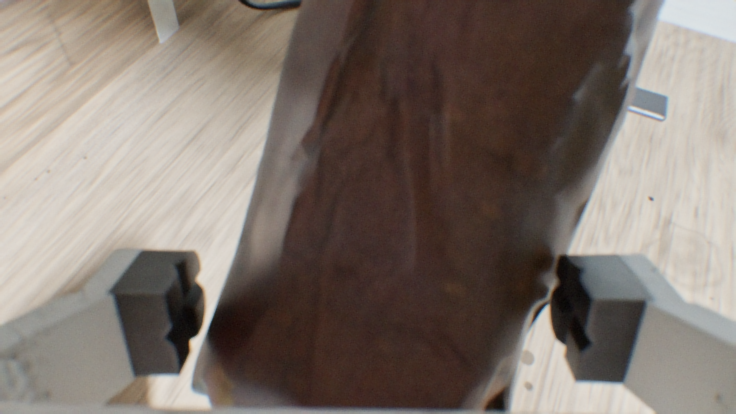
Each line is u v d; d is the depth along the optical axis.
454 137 0.079
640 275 0.090
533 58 0.080
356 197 0.081
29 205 0.337
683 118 0.421
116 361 0.089
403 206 0.079
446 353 0.081
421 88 0.079
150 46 0.432
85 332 0.083
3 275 0.308
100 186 0.349
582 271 0.092
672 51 0.473
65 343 0.080
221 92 0.409
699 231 0.355
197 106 0.399
